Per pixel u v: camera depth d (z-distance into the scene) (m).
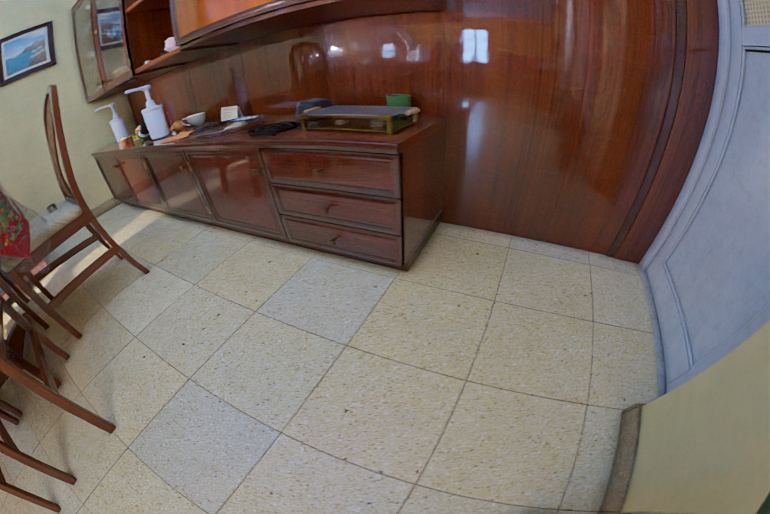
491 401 0.641
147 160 1.179
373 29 0.806
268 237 1.263
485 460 0.509
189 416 0.597
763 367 0.185
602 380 0.638
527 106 0.831
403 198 0.810
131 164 1.288
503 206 1.143
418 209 0.959
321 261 1.130
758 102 0.283
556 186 0.988
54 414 0.479
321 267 1.101
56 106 0.516
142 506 0.328
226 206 1.160
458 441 0.559
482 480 0.466
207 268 1.120
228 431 0.575
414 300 0.948
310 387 0.699
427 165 0.916
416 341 0.815
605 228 1.005
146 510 0.321
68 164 0.653
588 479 0.410
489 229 1.247
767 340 0.199
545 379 0.673
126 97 1.502
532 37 0.649
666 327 0.696
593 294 0.909
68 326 0.724
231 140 0.859
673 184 0.747
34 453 0.311
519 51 0.703
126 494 0.343
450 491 0.451
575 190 0.964
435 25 0.731
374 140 0.705
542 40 0.644
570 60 0.655
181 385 0.677
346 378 0.723
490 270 1.048
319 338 0.835
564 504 0.369
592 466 0.438
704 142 0.575
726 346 0.386
